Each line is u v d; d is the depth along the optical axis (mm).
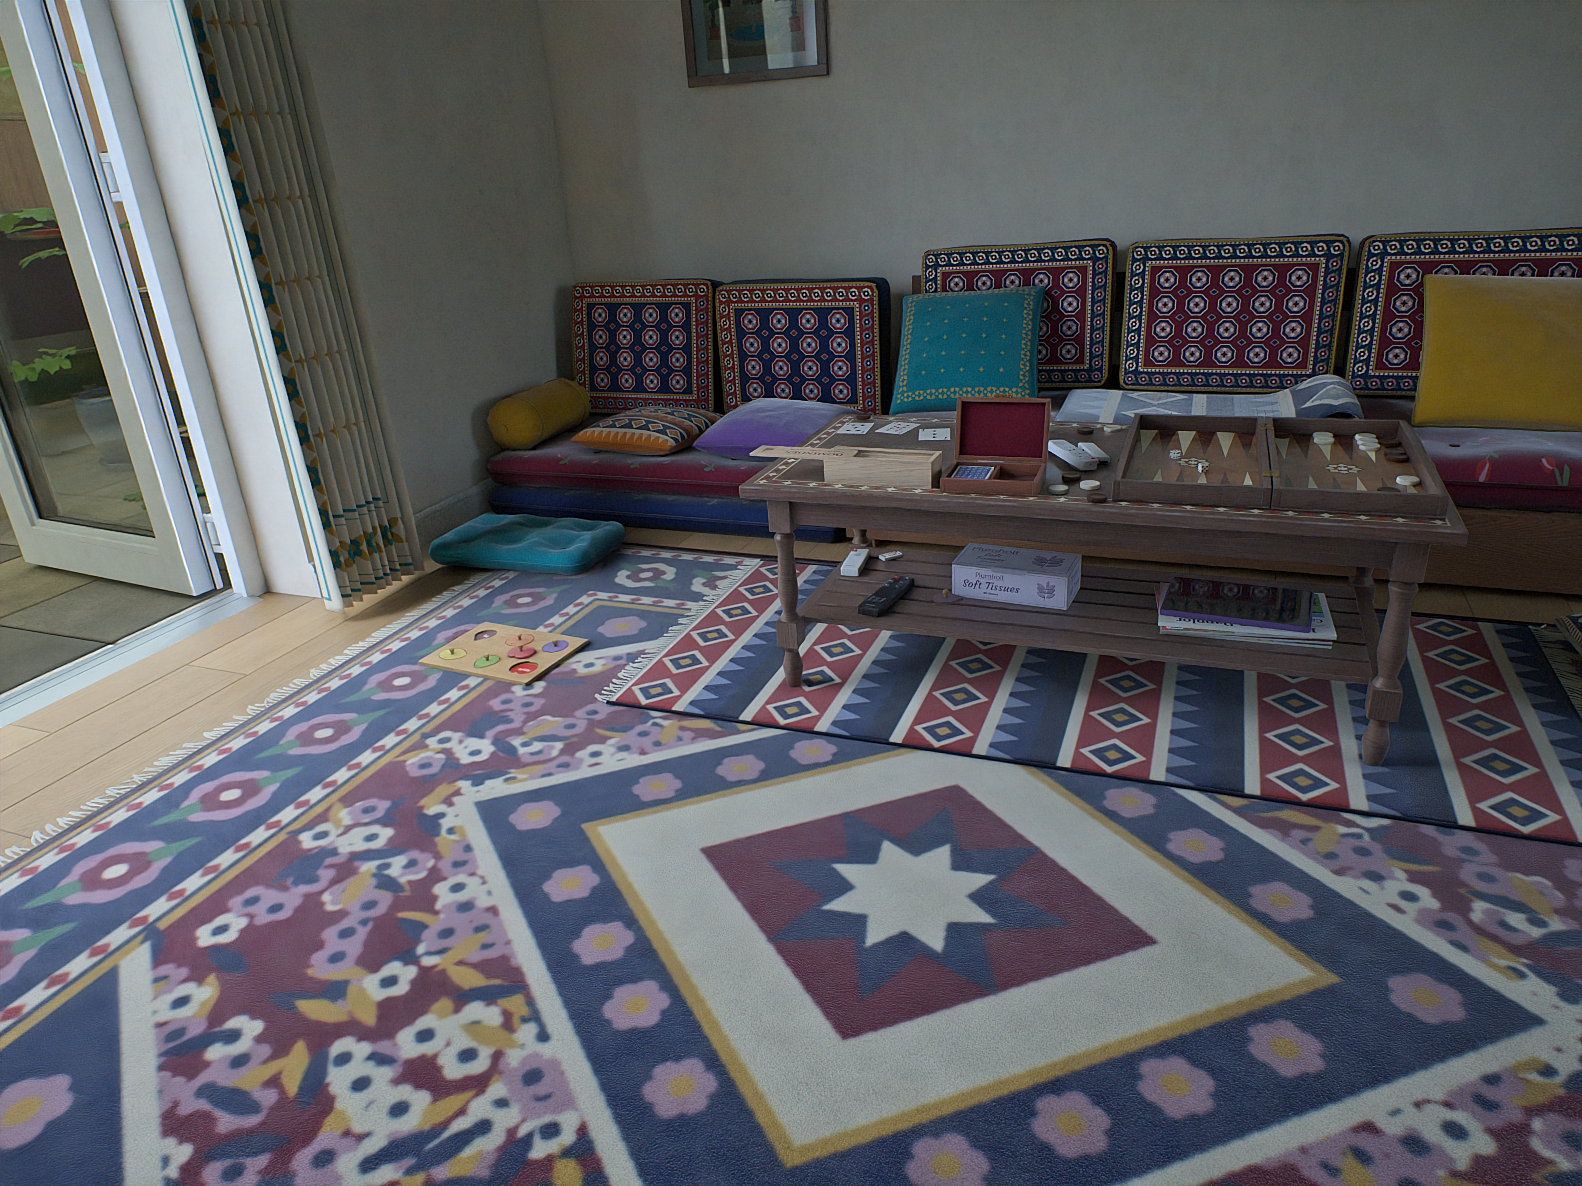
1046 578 2027
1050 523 1790
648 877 1596
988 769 1811
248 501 2731
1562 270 2476
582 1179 1130
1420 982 1312
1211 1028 1265
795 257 3381
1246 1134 1130
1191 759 1788
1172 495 1686
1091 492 1775
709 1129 1178
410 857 1679
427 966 1447
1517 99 2554
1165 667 2096
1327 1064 1207
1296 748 1798
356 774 1923
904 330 2959
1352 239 2792
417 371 3036
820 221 3307
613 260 3628
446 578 2841
